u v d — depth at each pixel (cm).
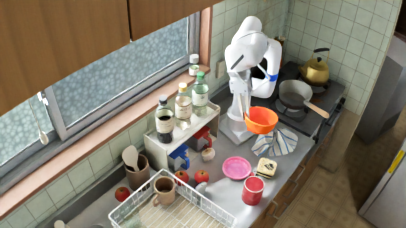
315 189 224.0
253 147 144.0
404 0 415.0
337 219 203.9
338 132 212.9
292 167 138.2
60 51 41.9
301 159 141.9
